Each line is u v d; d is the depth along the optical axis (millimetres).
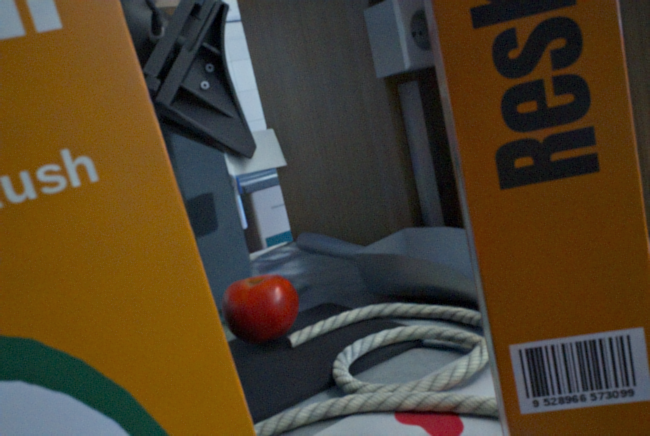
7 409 92
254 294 475
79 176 94
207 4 464
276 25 821
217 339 105
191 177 581
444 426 322
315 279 686
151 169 98
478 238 164
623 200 156
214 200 595
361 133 736
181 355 102
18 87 89
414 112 597
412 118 596
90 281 96
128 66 95
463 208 224
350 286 628
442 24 154
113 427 99
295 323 536
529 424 173
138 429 101
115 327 98
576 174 157
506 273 165
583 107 153
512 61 153
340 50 724
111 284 97
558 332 166
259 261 848
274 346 491
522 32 151
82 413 97
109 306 97
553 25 150
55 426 95
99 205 95
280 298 476
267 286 480
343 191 802
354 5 597
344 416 362
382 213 747
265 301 472
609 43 149
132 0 451
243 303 473
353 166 769
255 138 506
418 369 402
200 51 468
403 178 610
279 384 416
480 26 153
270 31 838
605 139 154
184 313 102
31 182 91
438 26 154
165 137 569
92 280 96
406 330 437
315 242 634
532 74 153
